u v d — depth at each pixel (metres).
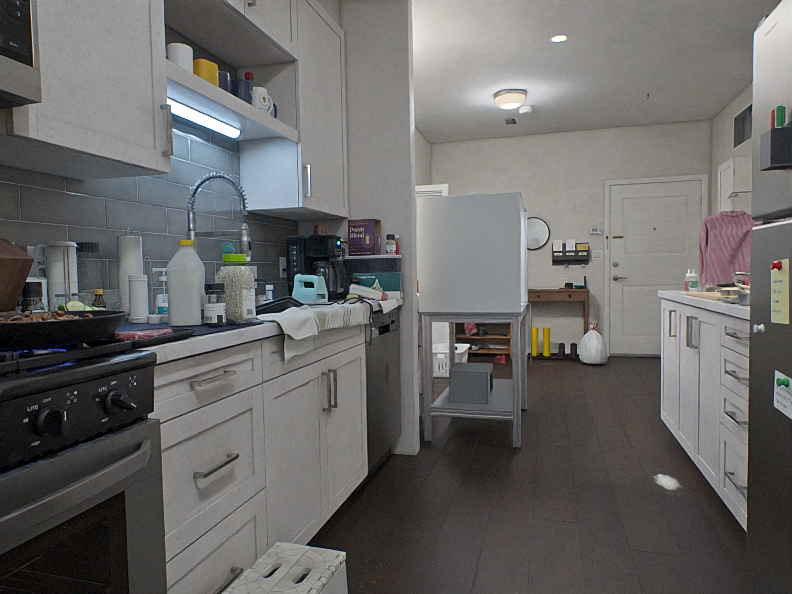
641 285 6.216
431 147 6.808
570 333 6.458
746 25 3.622
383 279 2.867
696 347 2.515
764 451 1.356
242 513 1.481
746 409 1.889
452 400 3.335
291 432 1.776
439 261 3.164
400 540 2.100
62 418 0.837
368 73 3.023
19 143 1.240
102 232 1.799
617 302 6.292
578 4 3.291
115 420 0.990
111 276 1.835
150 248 2.015
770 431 1.319
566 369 5.588
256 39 2.251
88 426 0.931
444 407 3.224
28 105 1.194
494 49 3.940
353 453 2.335
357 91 3.047
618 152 6.202
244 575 1.384
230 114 2.165
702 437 2.457
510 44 3.857
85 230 1.733
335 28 2.919
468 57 4.079
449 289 3.156
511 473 2.768
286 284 3.056
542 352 6.550
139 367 1.035
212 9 1.990
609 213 6.256
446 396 3.504
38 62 1.120
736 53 4.097
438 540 2.094
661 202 6.107
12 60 1.065
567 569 1.876
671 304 3.043
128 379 1.015
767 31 1.327
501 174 6.584
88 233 1.744
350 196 3.093
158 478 1.078
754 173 1.415
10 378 0.802
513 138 6.521
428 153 6.713
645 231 6.170
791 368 1.203
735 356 1.999
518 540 2.083
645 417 3.752
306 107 2.579
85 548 1.065
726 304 2.049
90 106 1.363
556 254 6.379
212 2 1.938
